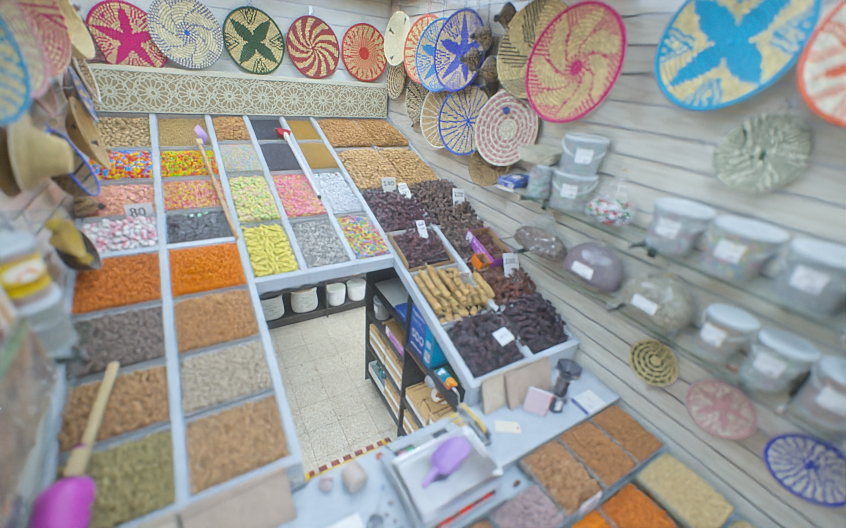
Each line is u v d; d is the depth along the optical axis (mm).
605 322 1875
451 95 2478
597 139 1620
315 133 3010
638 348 1688
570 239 1967
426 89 2830
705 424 1481
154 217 1960
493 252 2332
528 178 2001
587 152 1603
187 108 2682
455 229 2558
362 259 2082
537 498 1368
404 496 1264
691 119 1386
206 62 2596
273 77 2859
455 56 2374
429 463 1349
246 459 1243
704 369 1512
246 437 1282
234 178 2346
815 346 1204
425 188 2671
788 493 1342
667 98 1320
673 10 1371
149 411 1267
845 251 1081
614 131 1650
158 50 2490
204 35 2543
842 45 970
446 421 1657
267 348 1565
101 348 1378
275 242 1992
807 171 1145
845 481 1168
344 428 2827
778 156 1173
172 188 2133
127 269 1632
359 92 3250
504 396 1755
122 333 1424
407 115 3238
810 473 1248
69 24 1723
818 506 1275
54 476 1114
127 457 1167
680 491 1471
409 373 2490
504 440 1596
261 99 2892
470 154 2564
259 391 1445
